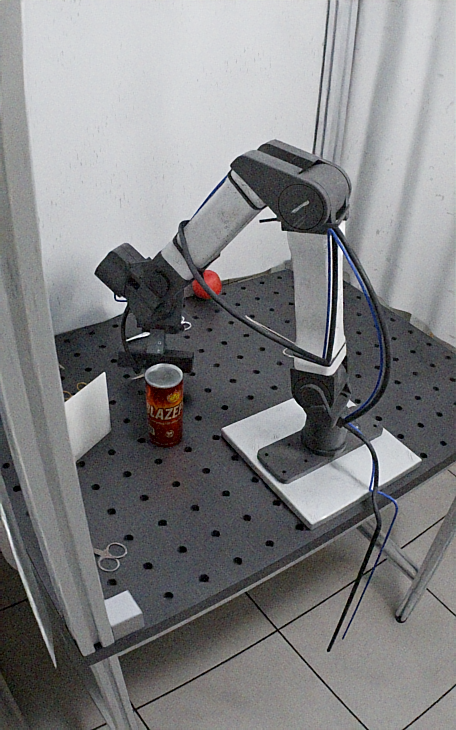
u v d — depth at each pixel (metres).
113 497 0.789
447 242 1.079
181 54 0.922
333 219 0.646
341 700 1.285
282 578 1.585
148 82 0.929
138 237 1.105
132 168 1.015
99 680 0.676
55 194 0.940
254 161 0.632
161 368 0.836
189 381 1.002
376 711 1.256
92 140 0.930
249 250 1.276
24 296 0.334
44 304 0.344
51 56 0.804
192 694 1.290
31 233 0.314
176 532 0.749
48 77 0.821
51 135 0.879
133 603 0.621
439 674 1.334
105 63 0.870
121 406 0.942
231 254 1.262
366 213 1.203
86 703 1.246
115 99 0.920
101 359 1.039
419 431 0.926
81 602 0.549
